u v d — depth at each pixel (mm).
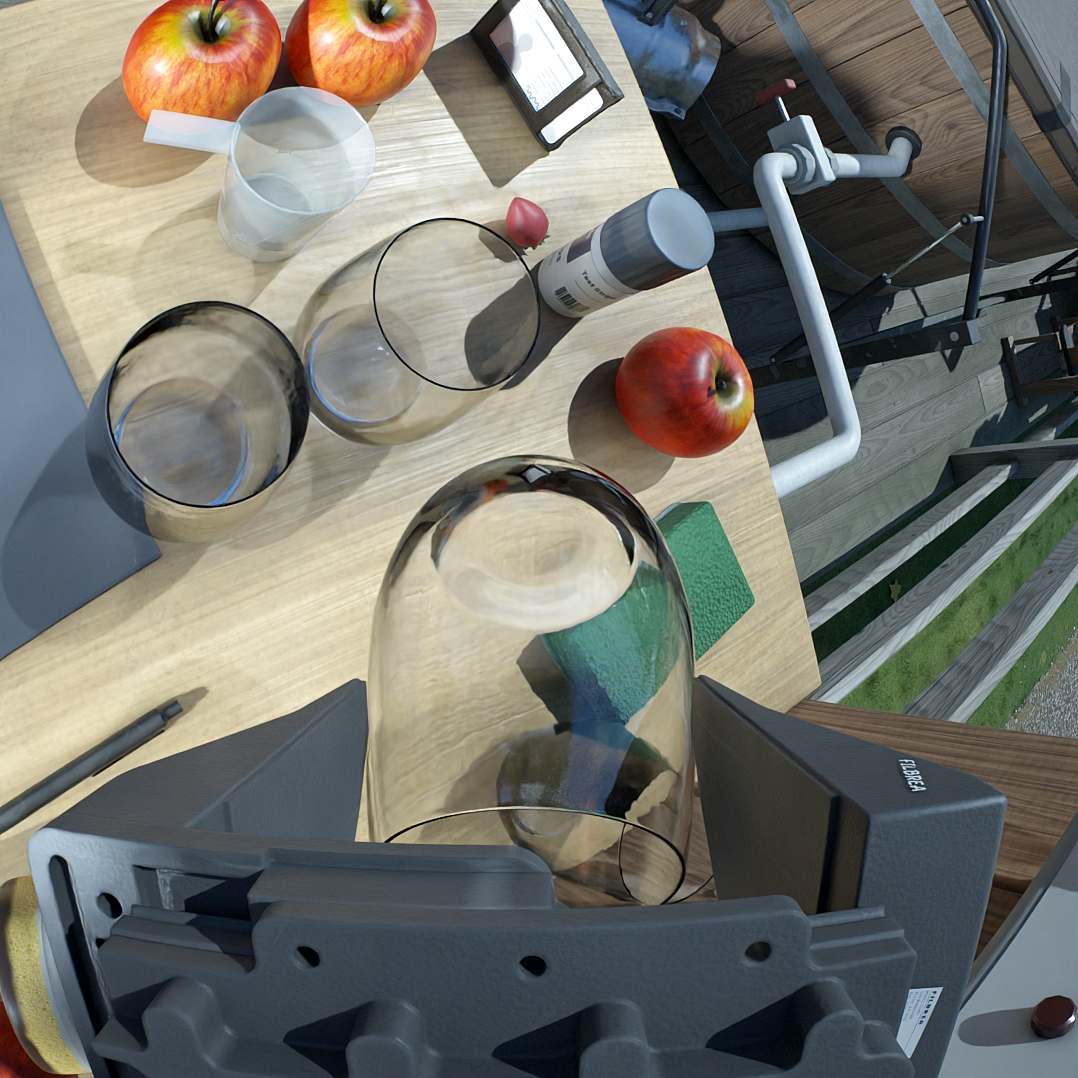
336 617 348
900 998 61
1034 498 1573
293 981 61
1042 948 153
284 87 328
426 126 368
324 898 67
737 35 1272
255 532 329
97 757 283
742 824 120
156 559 306
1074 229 1220
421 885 70
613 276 354
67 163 277
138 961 61
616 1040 56
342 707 136
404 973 61
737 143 1457
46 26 262
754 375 1507
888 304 1995
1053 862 182
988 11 817
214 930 67
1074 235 1250
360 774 147
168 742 307
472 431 383
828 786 90
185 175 307
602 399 422
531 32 352
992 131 919
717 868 132
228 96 270
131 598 300
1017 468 1932
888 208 1389
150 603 305
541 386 403
